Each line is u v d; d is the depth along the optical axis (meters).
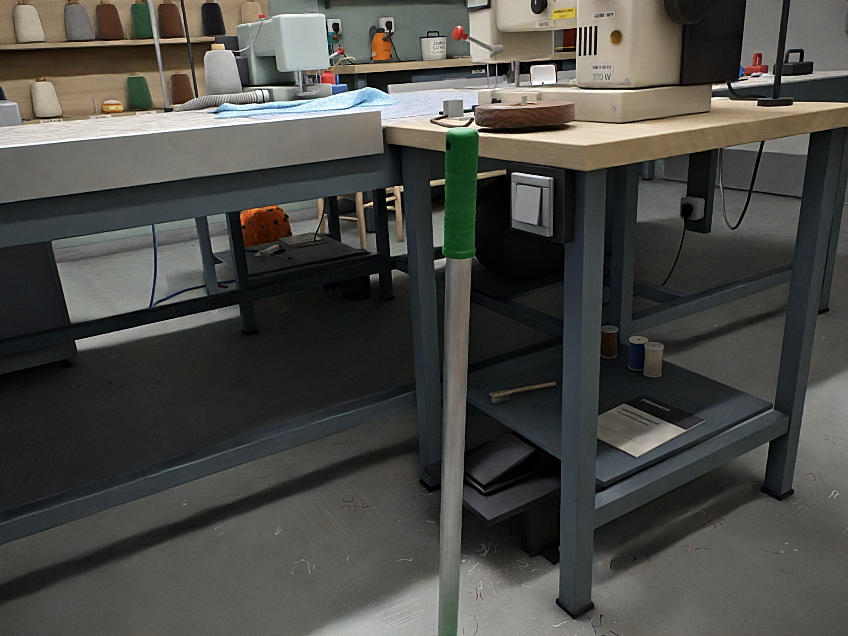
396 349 2.363
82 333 2.165
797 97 1.991
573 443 1.099
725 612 1.197
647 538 1.388
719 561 1.315
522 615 1.216
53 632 1.241
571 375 1.066
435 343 1.472
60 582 1.363
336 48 4.226
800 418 1.431
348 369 2.232
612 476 1.226
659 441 1.318
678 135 0.990
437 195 4.871
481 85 2.784
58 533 1.510
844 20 3.758
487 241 2.262
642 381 1.565
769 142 4.269
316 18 2.323
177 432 1.904
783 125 1.110
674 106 1.171
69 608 1.295
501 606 1.239
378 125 1.317
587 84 1.195
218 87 2.344
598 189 0.965
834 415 1.794
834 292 2.645
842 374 2.007
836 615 1.177
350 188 1.342
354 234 3.973
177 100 3.703
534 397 1.522
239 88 2.385
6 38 3.352
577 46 1.194
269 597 1.292
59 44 3.316
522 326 2.497
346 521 1.493
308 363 2.294
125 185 1.116
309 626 1.220
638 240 3.507
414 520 1.483
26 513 1.241
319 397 2.056
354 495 1.581
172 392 2.144
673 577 1.282
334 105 1.862
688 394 1.495
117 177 1.107
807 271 1.315
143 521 1.534
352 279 2.874
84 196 1.106
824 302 2.445
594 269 1.003
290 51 2.307
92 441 1.884
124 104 3.692
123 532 1.501
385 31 4.316
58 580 1.369
